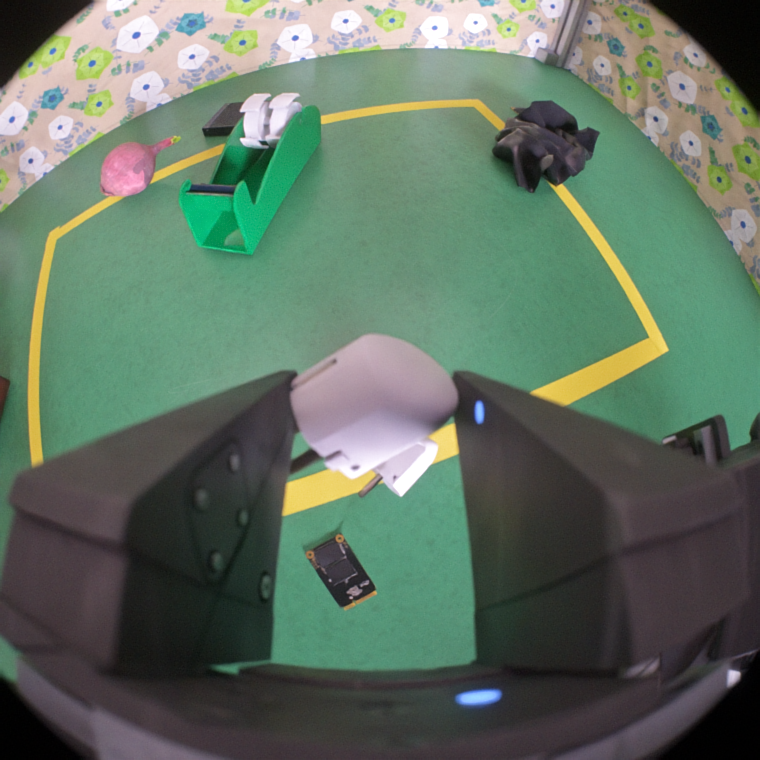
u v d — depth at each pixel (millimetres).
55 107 271
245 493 67
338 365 101
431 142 356
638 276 311
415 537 236
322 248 303
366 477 248
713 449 102
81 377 264
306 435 99
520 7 361
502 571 63
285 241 305
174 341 275
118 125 396
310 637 212
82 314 283
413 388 95
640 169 382
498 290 295
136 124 392
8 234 333
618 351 282
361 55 445
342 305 287
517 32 433
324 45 422
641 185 367
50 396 257
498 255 306
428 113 378
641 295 303
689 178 389
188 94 413
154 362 269
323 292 290
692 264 327
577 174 356
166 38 286
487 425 80
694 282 318
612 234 327
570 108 422
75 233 318
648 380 275
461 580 227
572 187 346
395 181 331
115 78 304
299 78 411
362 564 230
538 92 430
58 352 271
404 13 381
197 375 267
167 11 234
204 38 322
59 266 303
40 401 255
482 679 51
